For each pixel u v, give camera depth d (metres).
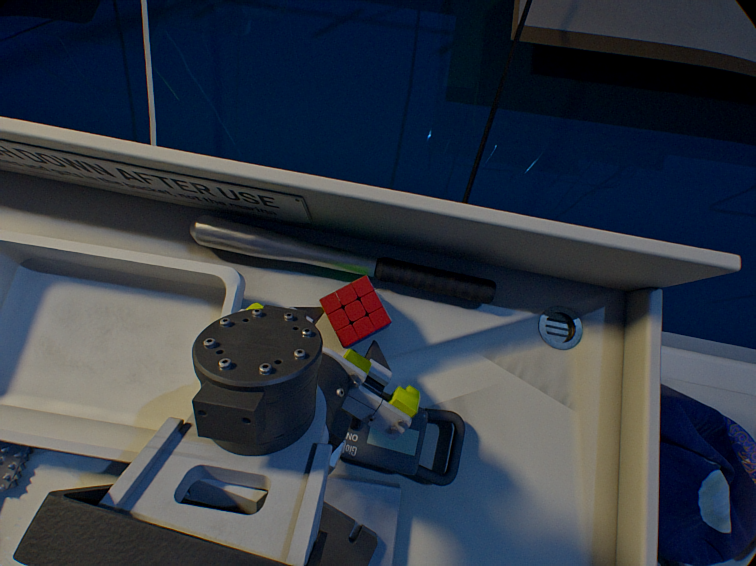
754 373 0.647
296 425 0.149
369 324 0.324
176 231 0.400
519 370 0.371
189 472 0.137
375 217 0.325
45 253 0.357
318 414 0.170
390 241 0.384
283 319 0.164
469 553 0.335
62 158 0.330
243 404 0.119
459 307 0.385
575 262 0.334
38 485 0.344
